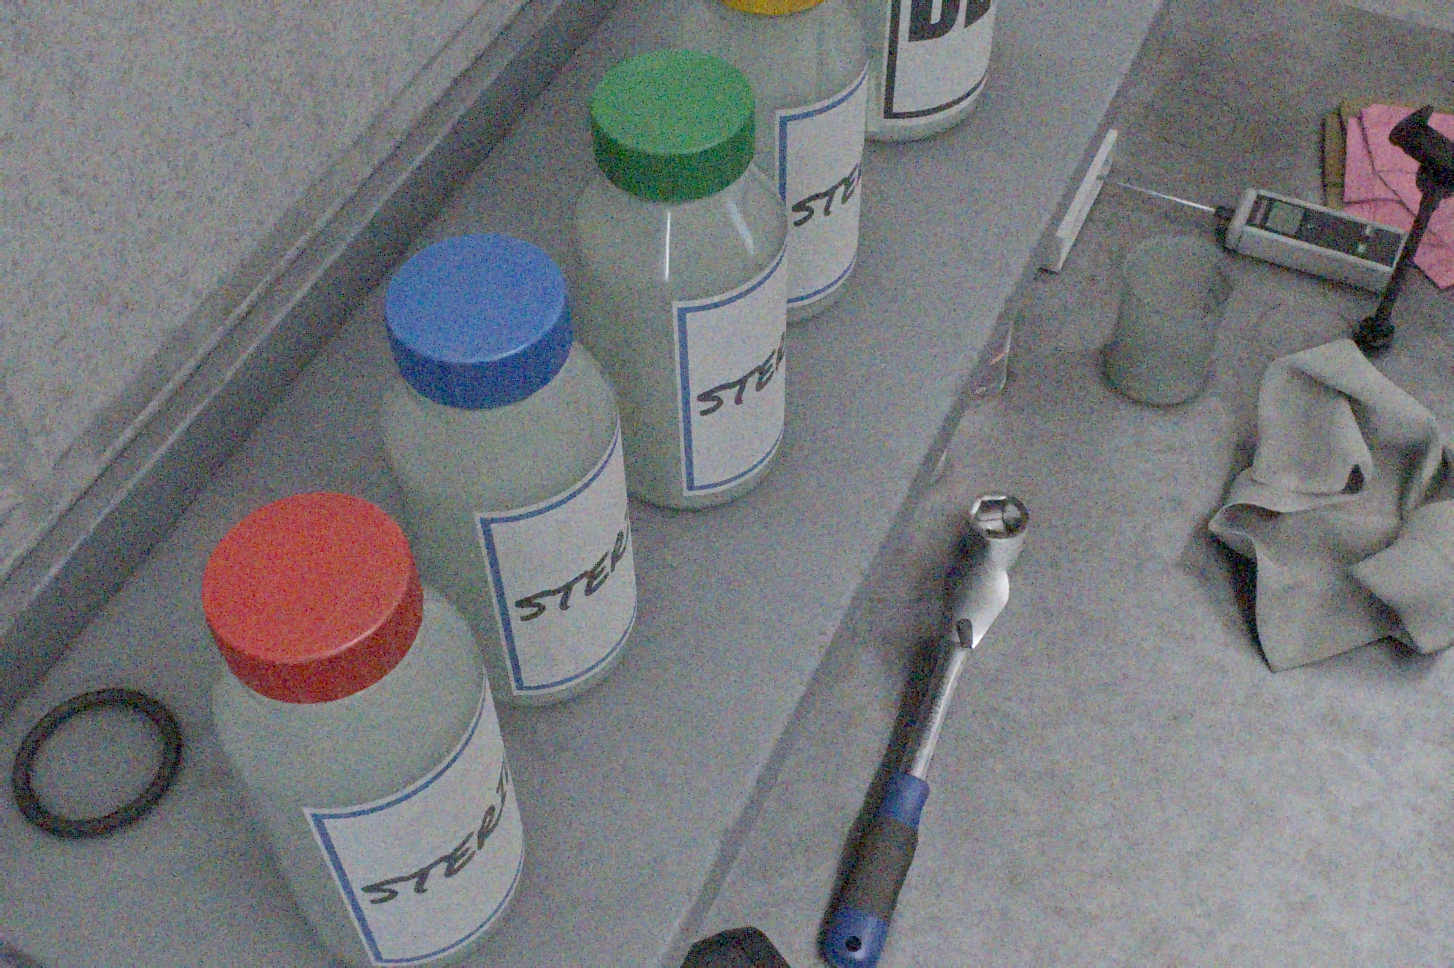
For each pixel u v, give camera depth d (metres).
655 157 0.433
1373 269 1.215
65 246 0.465
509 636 0.459
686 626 0.508
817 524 0.532
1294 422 1.110
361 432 0.559
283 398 0.569
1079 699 1.020
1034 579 1.076
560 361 0.406
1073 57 0.678
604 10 0.697
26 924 0.452
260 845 0.465
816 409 0.562
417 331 0.393
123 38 0.458
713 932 0.930
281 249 0.561
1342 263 1.223
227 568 0.351
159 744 0.486
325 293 0.572
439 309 0.397
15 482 0.478
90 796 0.476
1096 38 0.686
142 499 0.516
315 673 0.341
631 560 0.481
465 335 0.392
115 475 0.511
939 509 1.113
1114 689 1.024
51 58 0.436
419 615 0.358
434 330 0.393
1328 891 0.939
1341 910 0.932
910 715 1.015
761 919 0.934
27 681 0.494
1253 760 0.991
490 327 0.393
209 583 0.348
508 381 0.394
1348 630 1.045
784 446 0.552
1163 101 1.373
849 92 0.519
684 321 0.466
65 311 0.473
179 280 0.516
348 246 0.576
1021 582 1.075
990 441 1.149
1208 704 1.016
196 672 0.501
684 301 0.460
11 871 0.461
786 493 0.540
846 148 0.537
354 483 0.546
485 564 0.433
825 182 0.540
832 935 0.906
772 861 0.956
